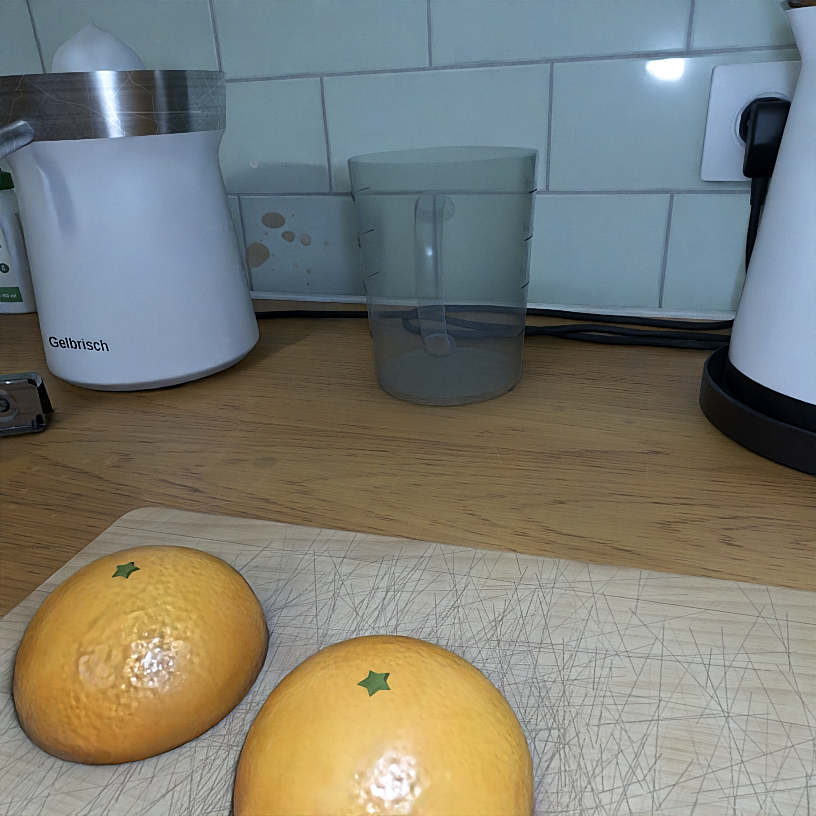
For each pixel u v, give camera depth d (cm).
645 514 31.4
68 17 65.0
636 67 52.5
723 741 17.9
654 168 55.0
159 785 17.4
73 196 42.0
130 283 44.0
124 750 17.8
